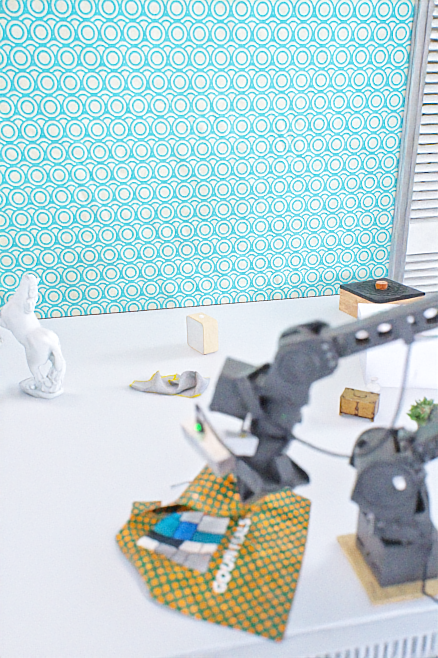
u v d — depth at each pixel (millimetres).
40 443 1089
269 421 688
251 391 684
